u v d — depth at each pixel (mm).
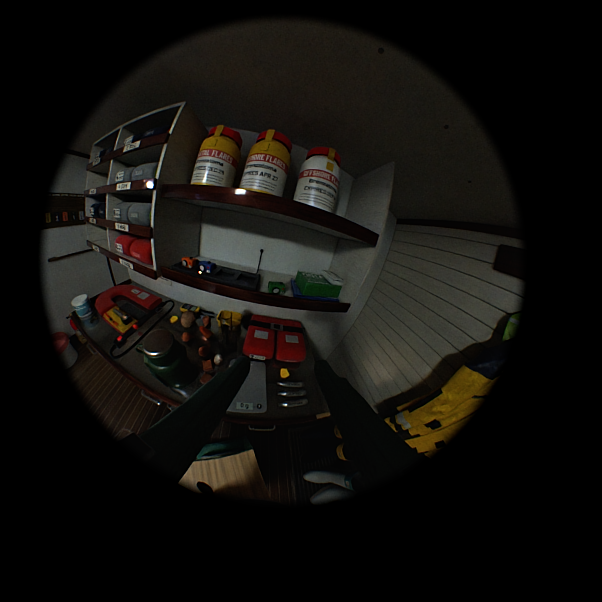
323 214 274
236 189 240
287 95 162
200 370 298
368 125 170
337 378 51
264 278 485
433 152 103
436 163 119
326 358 920
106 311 207
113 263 642
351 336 745
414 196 298
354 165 377
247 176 281
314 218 276
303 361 472
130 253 250
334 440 290
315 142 345
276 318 639
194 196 231
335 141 298
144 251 247
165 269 280
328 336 789
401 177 271
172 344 198
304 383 357
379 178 295
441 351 161
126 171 147
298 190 335
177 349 214
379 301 603
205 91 129
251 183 281
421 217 362
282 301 342
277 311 660
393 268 550
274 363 438
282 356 428
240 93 160
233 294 323
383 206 287
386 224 548
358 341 659
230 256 539
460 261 177
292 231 528
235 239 517
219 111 233
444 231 251
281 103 195
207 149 227
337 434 247
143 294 444
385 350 434
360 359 572
